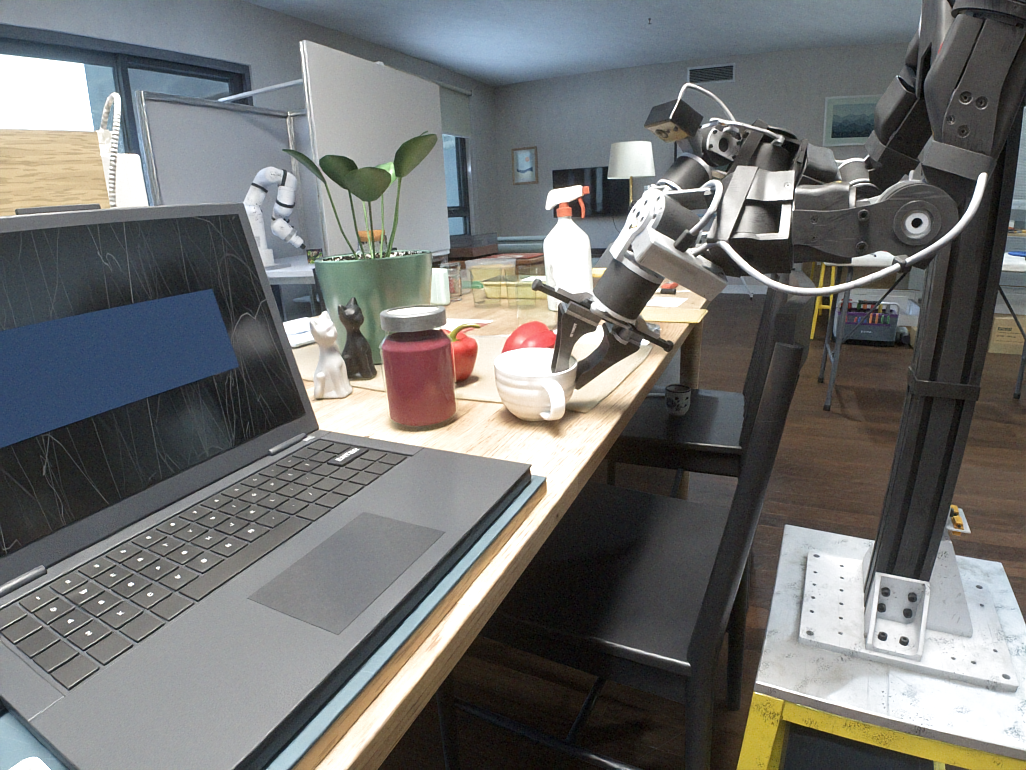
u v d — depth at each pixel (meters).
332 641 0.263
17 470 0.314
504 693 1.150
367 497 0.405
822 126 5.265
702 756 0.670
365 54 4.533
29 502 0.317
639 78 5.871
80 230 0.366
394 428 0.618
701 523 0.930
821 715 0.555
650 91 5.866
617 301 0.557
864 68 4.939
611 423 0.601
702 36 4.778
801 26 4.426
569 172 6.446
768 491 1.907
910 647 0.581
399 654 0.281
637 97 5.944
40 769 0.188
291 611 0.285
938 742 0.496
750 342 3.952
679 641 0.674
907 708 0.522
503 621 0.750
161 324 0.412
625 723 1.058
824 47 5.030
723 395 1.543
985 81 0.345
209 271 0.455
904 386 2.871
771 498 1.860
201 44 3.192
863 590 0.693
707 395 1.550
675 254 0.472
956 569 0.578
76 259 0.361
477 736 1.048
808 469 2.043
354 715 0.250
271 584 0.307
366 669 0.265
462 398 0.700
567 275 1.221
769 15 4.177
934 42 0.437
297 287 4.173
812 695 0.555
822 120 5.247
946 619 0.597
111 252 0.384
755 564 1.521
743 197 0.473
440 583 0.329
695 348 1.699
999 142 0.357
